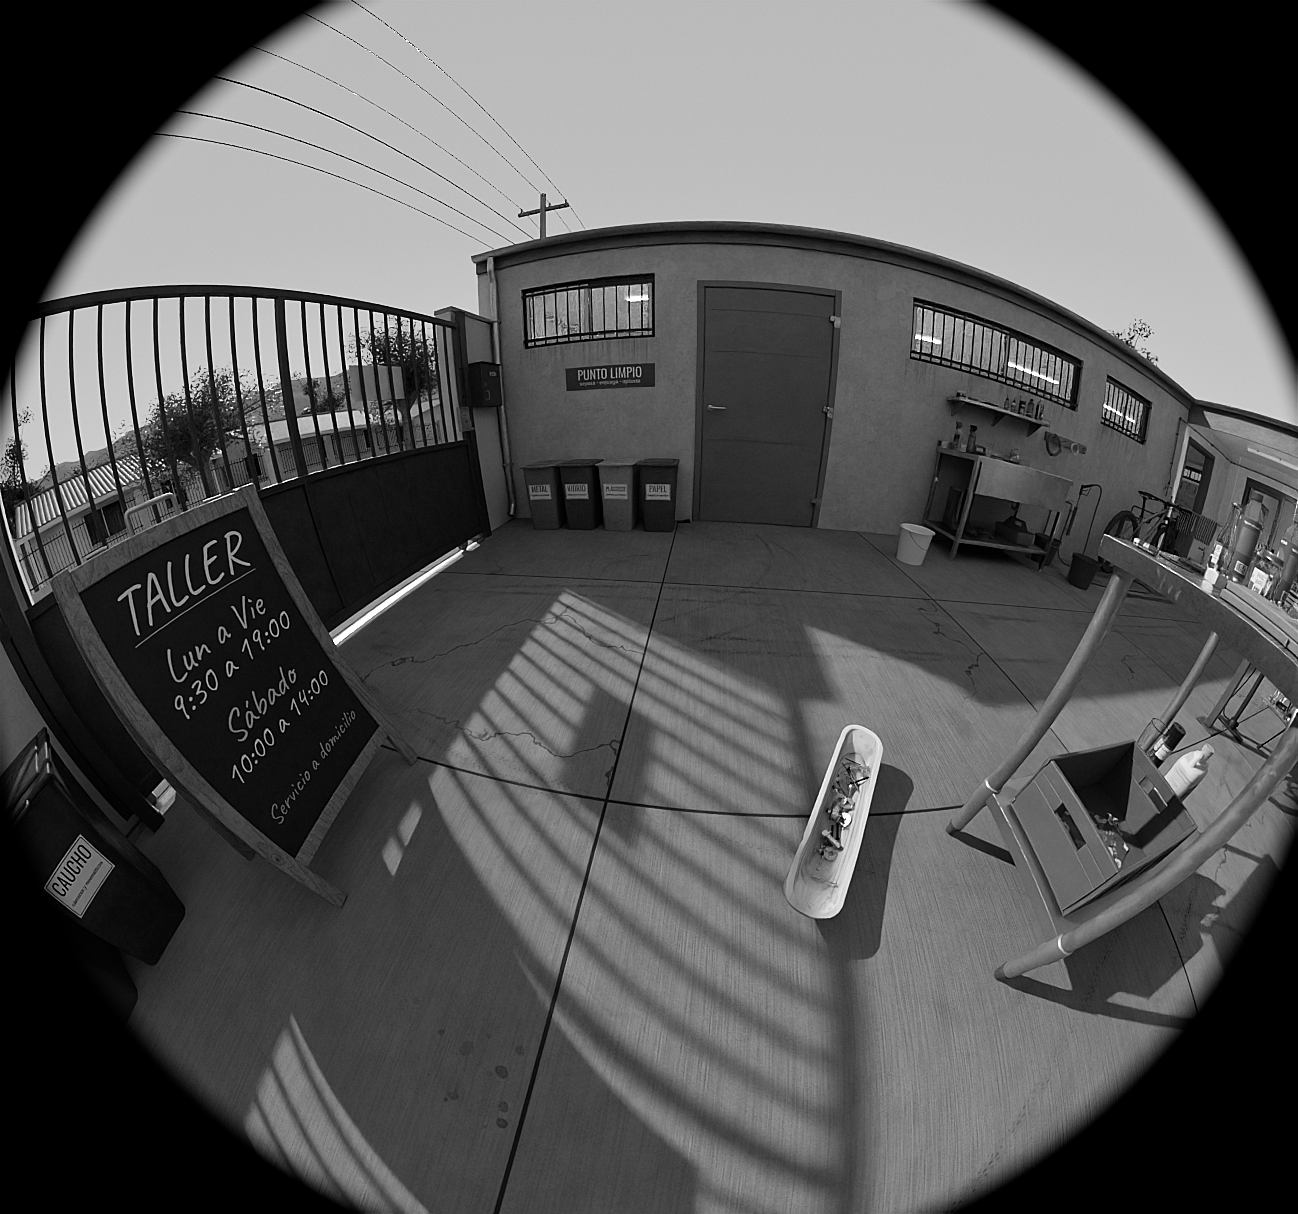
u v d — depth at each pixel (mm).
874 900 598
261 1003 234
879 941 512
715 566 2311
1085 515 2434
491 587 2066
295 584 664
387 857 673
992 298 1803
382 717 873
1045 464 2354
